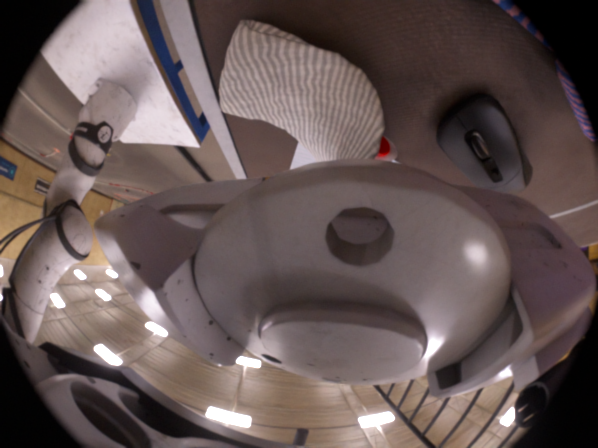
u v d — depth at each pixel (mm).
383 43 50
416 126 99
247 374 6593
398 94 79
